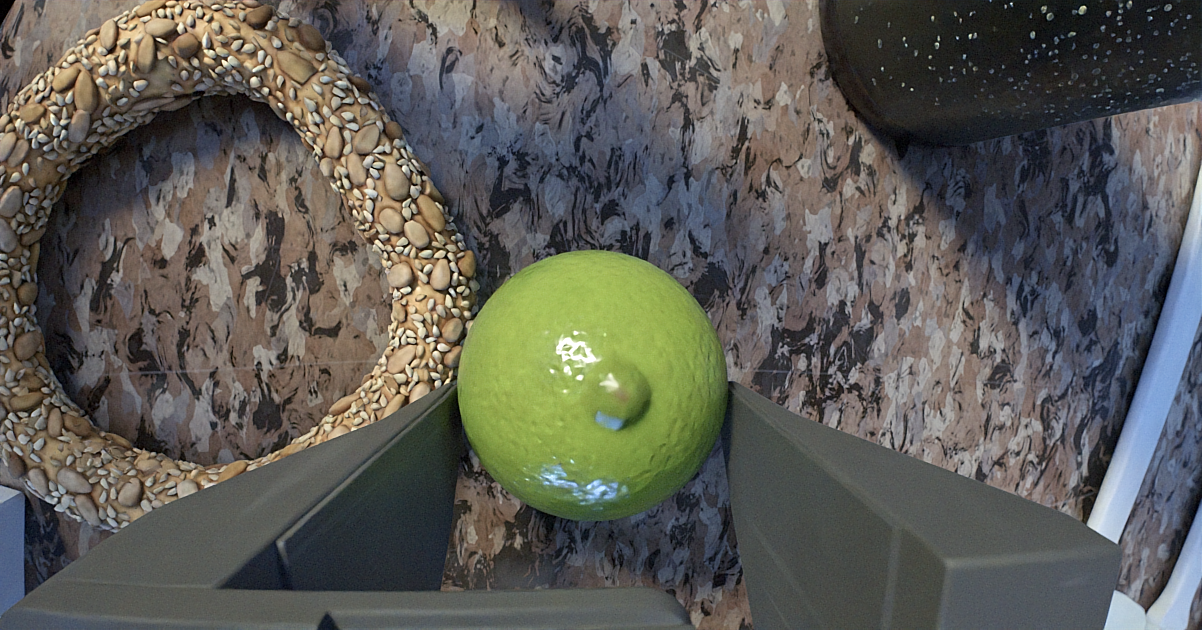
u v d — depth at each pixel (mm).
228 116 128
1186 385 210
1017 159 176
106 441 127
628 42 146
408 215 126
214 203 131
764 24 152
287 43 115
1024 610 57
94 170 123
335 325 142
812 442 90
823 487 80
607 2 143
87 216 125
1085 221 186
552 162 147
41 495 119
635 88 148
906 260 173
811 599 85
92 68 106
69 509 122
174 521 61
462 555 158
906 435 183
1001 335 185
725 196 158
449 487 117
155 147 126
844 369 174
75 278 126
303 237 137
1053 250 184
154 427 136
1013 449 194
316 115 119
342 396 145
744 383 168
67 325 127
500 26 138
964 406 186
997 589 57
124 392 133
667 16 147
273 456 133
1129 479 197
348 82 121
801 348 170
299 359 141
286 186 134
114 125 115
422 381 133
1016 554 57
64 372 129
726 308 163
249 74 117
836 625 77
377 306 143
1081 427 200
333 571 69
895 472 78
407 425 97
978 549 58
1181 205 195
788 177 161
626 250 154
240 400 139
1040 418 194
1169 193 193
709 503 172
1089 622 59
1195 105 190
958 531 62
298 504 66
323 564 67
